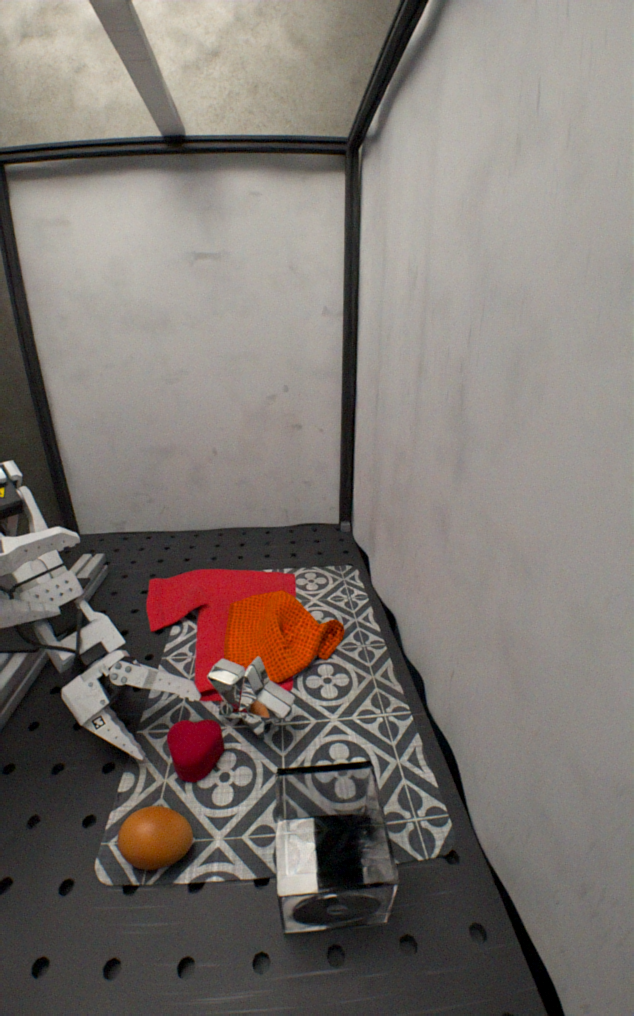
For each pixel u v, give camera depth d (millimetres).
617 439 168
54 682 451
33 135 587
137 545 779
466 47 265
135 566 704
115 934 238
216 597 608
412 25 326
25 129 582
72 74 558
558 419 205
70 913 247
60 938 233
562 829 210
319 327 716
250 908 257
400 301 460
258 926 247
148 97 459
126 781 342
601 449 177
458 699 357
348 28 563
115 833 300
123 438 760
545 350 216
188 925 246
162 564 710
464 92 277
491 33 230
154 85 436
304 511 860
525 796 240
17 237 611
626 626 169
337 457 809
